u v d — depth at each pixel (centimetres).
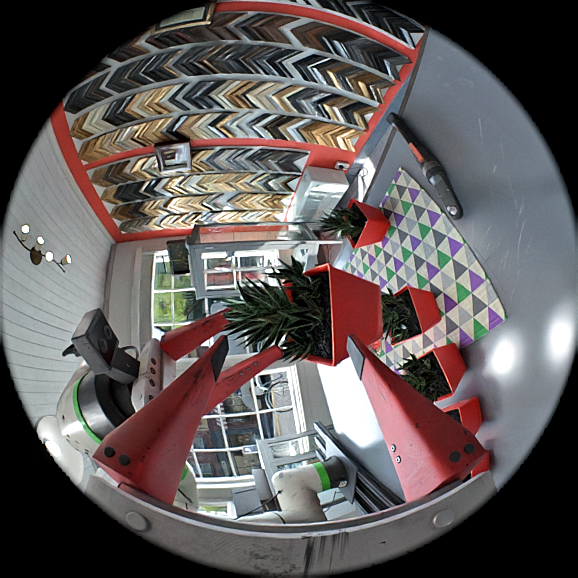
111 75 41.1
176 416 6.2
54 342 87.5
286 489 49.3
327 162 170.2
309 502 43.7
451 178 25.7
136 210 170.7
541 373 10.6
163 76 63.7
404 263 39.8
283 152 151.3
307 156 160.1
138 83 60.4
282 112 116.0
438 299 31.8
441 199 26.6
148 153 119.9
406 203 36.9
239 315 17.2
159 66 55.1
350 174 186.3
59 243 101.6
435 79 18.8
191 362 197.3
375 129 133.6
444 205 26.3
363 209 41.1
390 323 31.2
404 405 6.5
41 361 64.5
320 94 101.6
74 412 11.4
